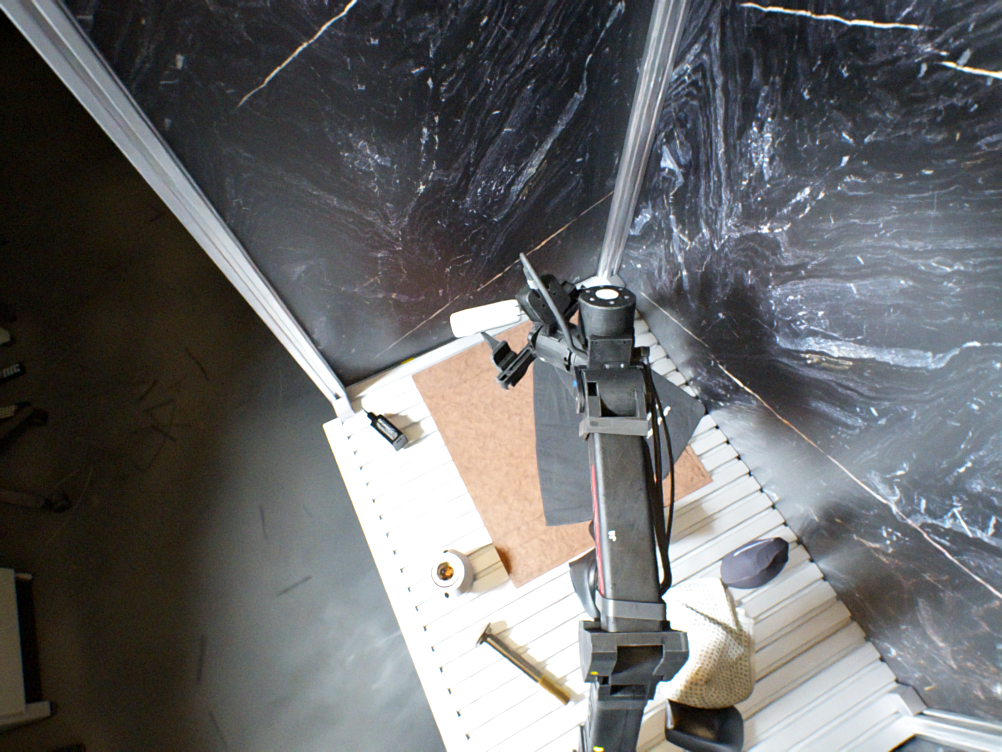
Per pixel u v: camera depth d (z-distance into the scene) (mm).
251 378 2056
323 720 1604
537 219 896
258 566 1781
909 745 801
